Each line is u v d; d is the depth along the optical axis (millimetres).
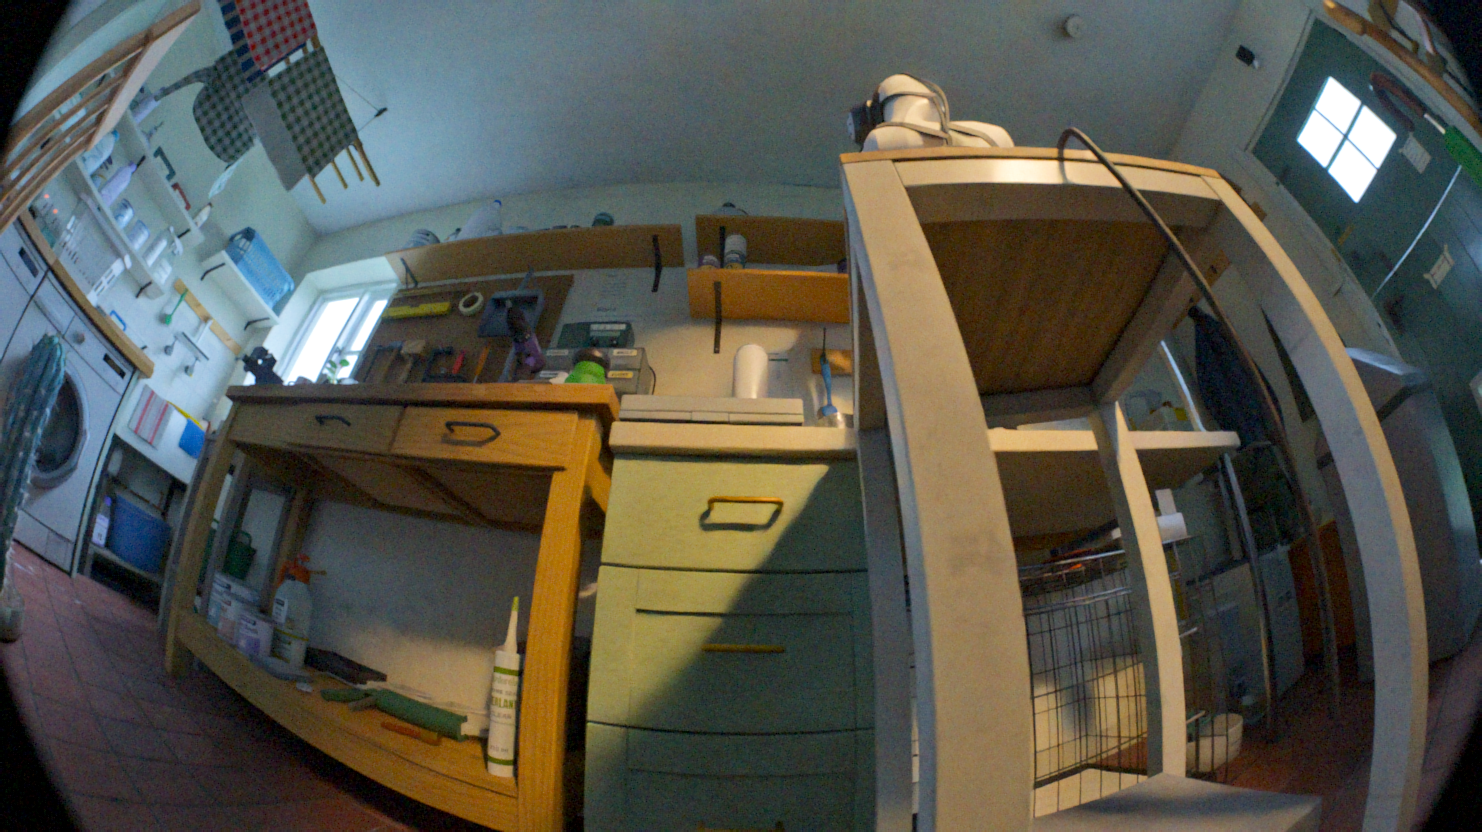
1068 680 943
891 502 516
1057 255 351
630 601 547
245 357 721
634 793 421
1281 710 411
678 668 511
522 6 1189
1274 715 353
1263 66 657
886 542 493
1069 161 267
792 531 604
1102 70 1249
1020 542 1145
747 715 477
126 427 546
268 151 836
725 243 1528
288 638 625
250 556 873
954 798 109
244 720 442
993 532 155
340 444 718
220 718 367
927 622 146
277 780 326
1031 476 748
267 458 895
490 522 1089
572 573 657
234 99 635
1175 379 925
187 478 891
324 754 552
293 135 828
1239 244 210
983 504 162
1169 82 1153
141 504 712
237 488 803
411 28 1125
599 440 815
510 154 1803
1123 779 567
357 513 1124
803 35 1394
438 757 485
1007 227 333
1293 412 932
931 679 135
